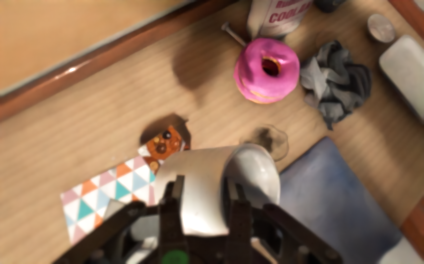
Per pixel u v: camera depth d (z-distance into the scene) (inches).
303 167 15.31
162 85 17.38
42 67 13.31
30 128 14.66
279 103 17.76
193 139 15.90
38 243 12.07
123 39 16.51
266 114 17.28
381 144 16.98
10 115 14.53
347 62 19.05
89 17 12.80
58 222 12.56
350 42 20.97
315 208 14.38
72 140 14.73
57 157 14.11
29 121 14.85
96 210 12.98
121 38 16.52
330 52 19.44
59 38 12.51
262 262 3.97
